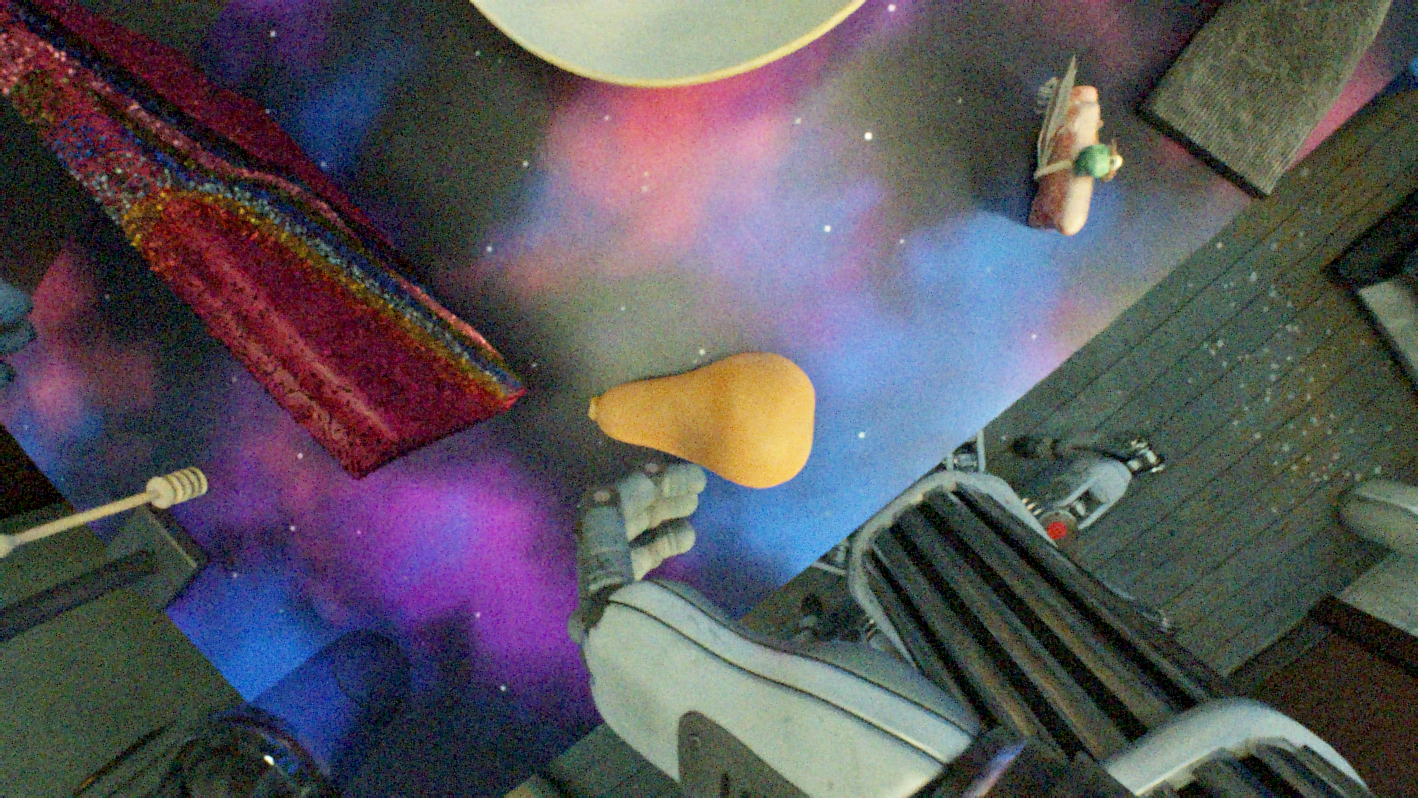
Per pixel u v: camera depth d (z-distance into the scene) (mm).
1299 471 956
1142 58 242
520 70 273
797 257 273
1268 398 943
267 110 290
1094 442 813
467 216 288
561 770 1223
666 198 276
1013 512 726
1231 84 231
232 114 235
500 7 233
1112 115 247
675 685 106
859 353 277
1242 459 964
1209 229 250
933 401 277
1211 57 230
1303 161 877
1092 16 242
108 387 329
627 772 1205
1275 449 955
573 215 282
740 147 268
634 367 291
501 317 294
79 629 675
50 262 319
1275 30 219
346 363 172
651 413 251
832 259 272
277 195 214
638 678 111
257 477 327
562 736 331
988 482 747
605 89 270
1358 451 938
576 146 276
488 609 323
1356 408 927
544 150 278
